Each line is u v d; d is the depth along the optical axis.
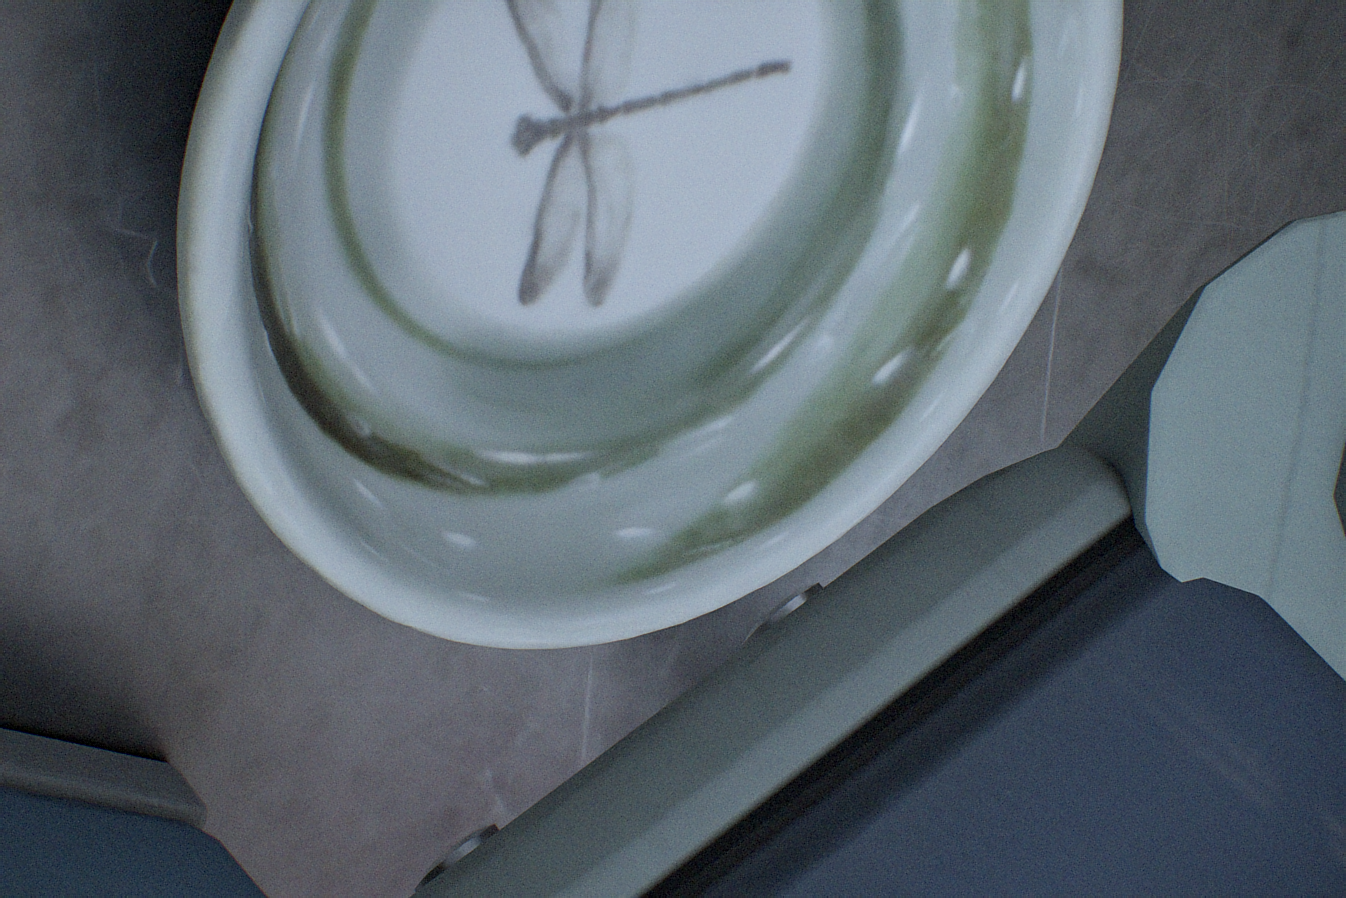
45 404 0.239
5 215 0.228
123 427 0.245
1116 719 0.051
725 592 0.263
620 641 0.293
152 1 0.226
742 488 0.267
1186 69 0.302
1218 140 0.311
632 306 0.260
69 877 0.231
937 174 0.268
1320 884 0.051
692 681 0.303
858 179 0.267
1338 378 0.055
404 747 0.283
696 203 0.258
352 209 0.236
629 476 0.264
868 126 0.265
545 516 0.258
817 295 0.270
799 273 0.268
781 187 0.263
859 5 0.257
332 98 0.228
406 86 0.234
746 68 0.254
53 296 0.234
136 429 0.246
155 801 0.255
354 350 0.241
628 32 0.244
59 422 0.241
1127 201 0.307
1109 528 0.053
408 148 0.237
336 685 0.273
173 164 0.235
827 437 0.270
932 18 0.261
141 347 0.242
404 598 0.240
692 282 0.263
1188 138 0.308
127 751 0.262
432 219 0.242
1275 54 0.309
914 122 0.266
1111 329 0.315
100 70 0.227
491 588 0.249
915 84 0.264
